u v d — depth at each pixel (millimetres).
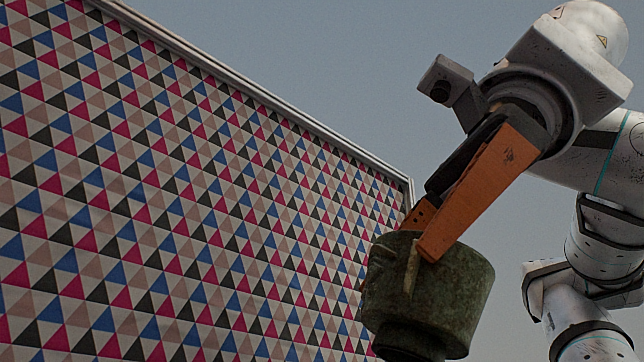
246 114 714
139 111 573
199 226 572
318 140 825
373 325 268
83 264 455
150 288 496
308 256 692
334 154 844
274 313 604
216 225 592
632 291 694
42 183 456
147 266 503
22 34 500
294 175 740
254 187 666
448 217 243
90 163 501
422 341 237
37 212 443
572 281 725
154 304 492
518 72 373
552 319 675
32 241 430
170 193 560
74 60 534
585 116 355
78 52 542
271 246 646
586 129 425
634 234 494
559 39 347
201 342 514
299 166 758
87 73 540
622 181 432
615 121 438
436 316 233
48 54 513
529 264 777
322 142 831
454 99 380
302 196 735
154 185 548
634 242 514
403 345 236
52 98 497
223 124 670
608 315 646
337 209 787
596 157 440
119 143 536
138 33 620
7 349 383
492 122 301
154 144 571
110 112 543
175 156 587
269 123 745
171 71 637
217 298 551
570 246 650
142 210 524
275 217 674
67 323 424
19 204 434
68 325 424
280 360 582
